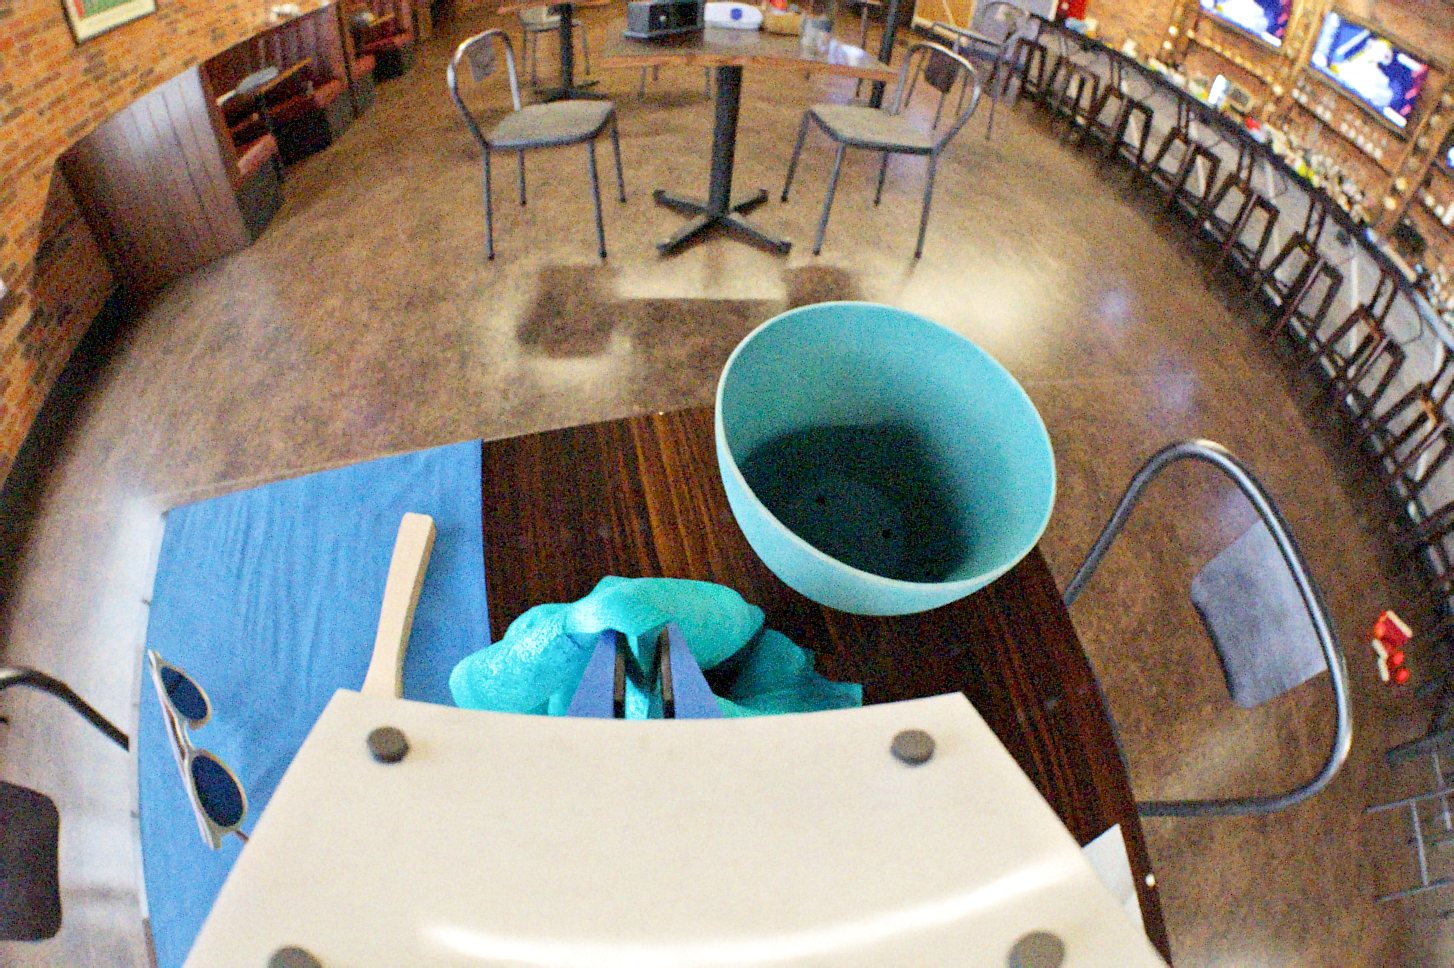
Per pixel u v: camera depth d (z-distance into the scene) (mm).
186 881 159
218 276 1786
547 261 1763
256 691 265
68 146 892
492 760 59
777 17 1339
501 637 321
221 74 1931
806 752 66
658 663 140
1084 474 1412
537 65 3446
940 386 353
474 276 1710
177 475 1162
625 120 2575
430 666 302
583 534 367
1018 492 303
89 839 446
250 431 1287
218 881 171
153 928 121
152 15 1074
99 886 382
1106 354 1756
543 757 61
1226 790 839
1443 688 657
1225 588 437
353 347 1502
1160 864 757
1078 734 298
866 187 2248
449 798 51
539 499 379
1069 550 1264
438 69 3695
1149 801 490
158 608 276
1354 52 1484
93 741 617
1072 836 255
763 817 55
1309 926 481
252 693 263
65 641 736
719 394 278
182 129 1231
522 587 341
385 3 3145
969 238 2089
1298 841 677
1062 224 2374
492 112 2731
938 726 70
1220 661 435
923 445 374
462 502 371
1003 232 2179
